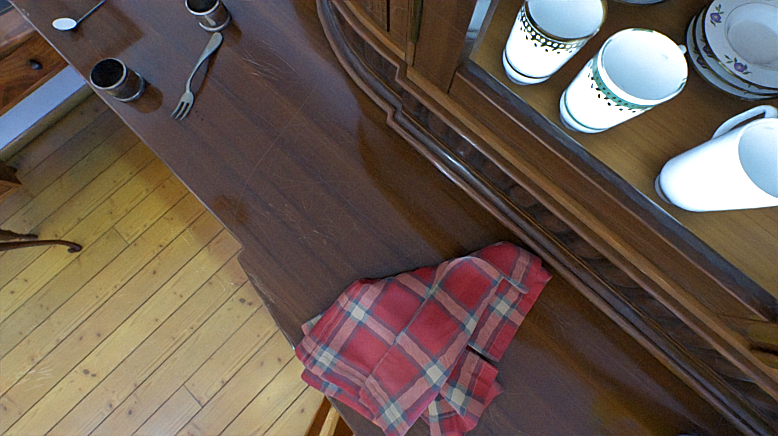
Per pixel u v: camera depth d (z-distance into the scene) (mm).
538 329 323
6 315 1332
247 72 388
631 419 305
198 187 357
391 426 290
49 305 1339
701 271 199
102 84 367
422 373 292
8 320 1328
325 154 365
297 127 372
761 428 287
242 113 376
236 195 354
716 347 232
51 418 1248
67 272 1369
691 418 305
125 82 359
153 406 1255
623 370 314
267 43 397
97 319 1326
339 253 340
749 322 203
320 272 336
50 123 1513
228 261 1375
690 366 298
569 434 302
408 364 296
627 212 208
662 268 226
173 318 1325
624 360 316
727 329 223
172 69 390
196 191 356
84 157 1482
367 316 299
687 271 209
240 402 1256
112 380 1276
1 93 824
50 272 1369
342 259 339
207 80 386
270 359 1289
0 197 988
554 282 333
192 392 1264
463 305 309
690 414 305
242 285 1351
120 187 1450
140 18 406
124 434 1234
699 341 258
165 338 1309
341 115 375
